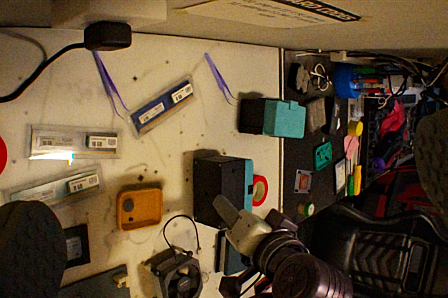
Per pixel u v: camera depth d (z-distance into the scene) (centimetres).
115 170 56.2
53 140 47.6
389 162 144.1
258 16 45.9
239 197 66.7
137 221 59.9
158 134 61.7
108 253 56.5
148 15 32.3
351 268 167.7
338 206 166.6
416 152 8.4
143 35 57.0
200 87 67.6
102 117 53.5
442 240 152.1
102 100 53.1
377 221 163.9
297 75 87.0
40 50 45.1
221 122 72.8
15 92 43.3
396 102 144.2
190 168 68.0
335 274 38.8
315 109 93.7
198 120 68.1
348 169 121.4
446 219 7.5
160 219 62.3
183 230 68.3
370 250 166.6
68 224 51.0
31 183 46.3
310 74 95.7
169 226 65.6
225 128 73.9
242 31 60.1
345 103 113.6
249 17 46.6
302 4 38.7
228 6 39.8
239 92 75.8
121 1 30.0
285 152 90.5
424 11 39.4
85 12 28.3
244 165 66.7
